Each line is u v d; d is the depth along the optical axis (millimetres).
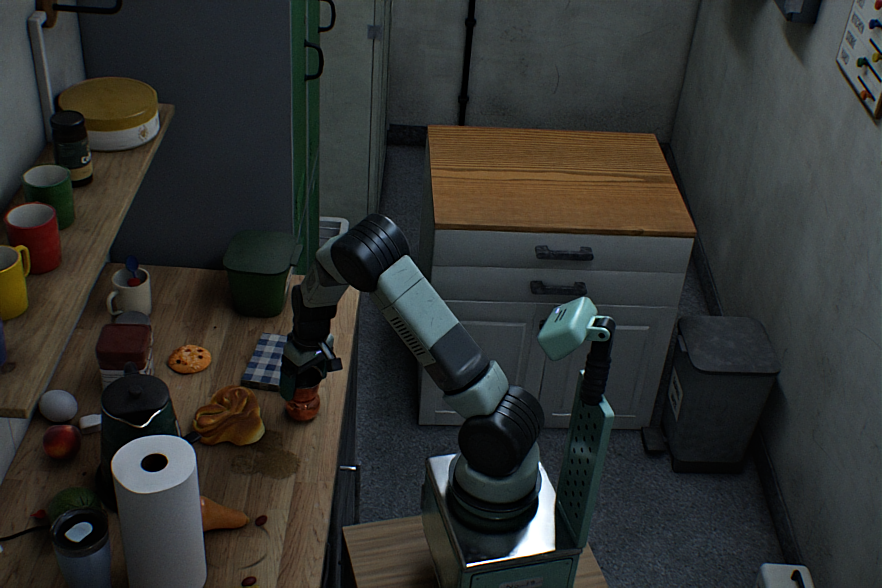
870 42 2801
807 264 3189
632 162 3474
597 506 3318
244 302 2456
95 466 2078
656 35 4768
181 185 2543
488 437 1747
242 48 2339
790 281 3323
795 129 3370
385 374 3752
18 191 2016
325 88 3751
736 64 4062
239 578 1887
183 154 2495
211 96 2407
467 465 1805
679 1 4676
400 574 2023
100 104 2159
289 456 2135
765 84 3698
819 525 2967
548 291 3210
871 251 2748
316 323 2053
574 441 1759
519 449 1738
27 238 1761
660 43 4790
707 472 3461
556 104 4973
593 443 1680
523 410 1775
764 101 3697
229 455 2126
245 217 2592
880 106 2726
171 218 2598
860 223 2827
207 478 2073
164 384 1955
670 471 3462
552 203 3232
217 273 2615
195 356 2331
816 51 3233
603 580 2044
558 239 3148
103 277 2571
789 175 3396
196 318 2468
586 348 3392
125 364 2017
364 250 1695
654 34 4766
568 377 3460
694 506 3345
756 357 3222
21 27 1994
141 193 2559
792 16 3245
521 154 3467
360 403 3623
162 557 1753
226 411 2163
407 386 3709
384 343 3890
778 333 3400
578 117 5010
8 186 1983
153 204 2576
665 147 5082
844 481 2819
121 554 1912
